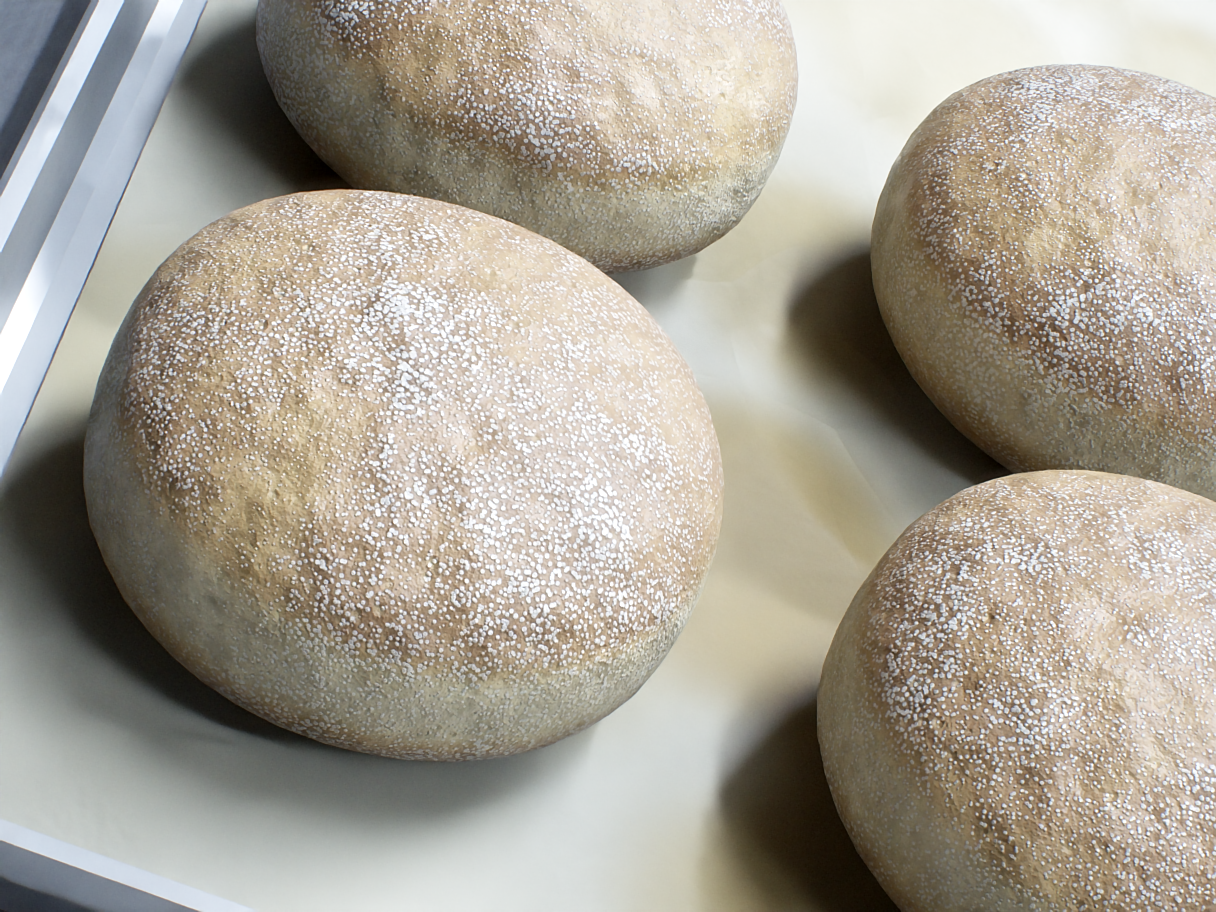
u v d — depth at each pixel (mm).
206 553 370
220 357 377
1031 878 375
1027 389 451
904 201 467
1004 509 404
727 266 487
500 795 399
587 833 400
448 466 373
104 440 384
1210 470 453
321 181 470
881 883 393
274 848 382
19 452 412
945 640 388
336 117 448
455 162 444
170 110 470
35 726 382
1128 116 468
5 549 400
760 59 461
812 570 447
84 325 433
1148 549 399
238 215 403
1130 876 374
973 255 453
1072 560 395
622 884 396
